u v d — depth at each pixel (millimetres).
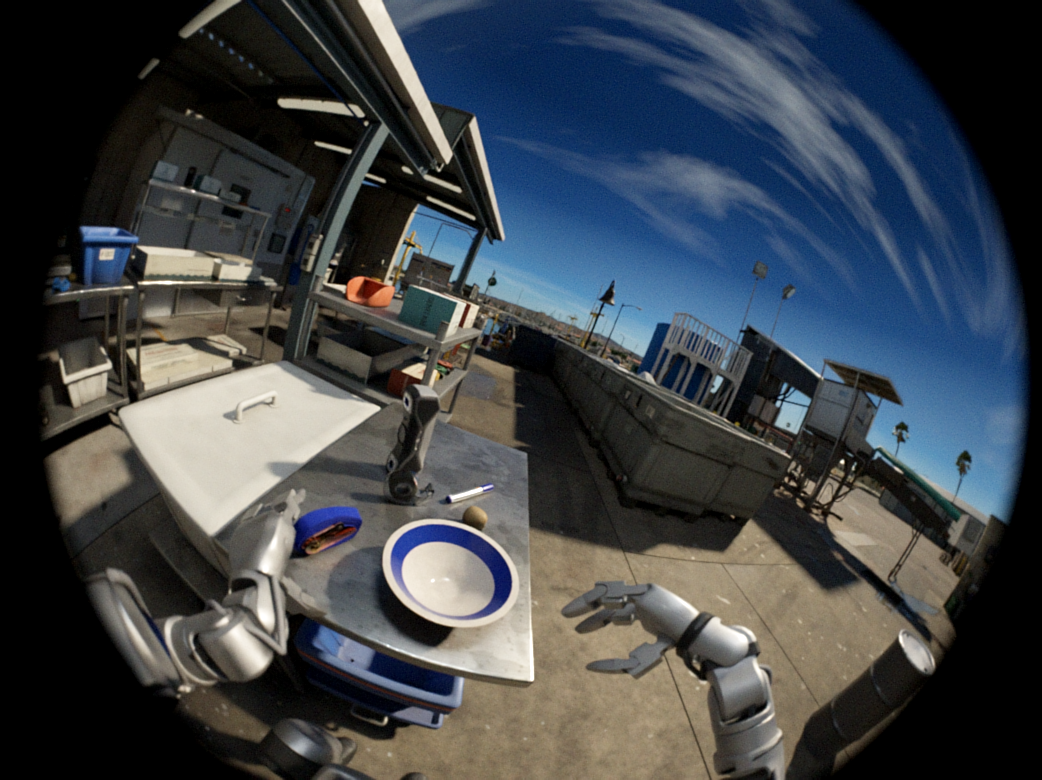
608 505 2567
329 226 1584
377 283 1154
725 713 96
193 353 1128
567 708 673
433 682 497
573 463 3246
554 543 1792
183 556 293
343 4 382
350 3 391
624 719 624
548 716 623
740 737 66
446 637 285
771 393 8183
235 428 449
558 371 7633
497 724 548
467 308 1573
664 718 614
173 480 226
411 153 2105
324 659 335
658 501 2596
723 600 1527
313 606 202
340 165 5589
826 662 686
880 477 3117
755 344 8778
